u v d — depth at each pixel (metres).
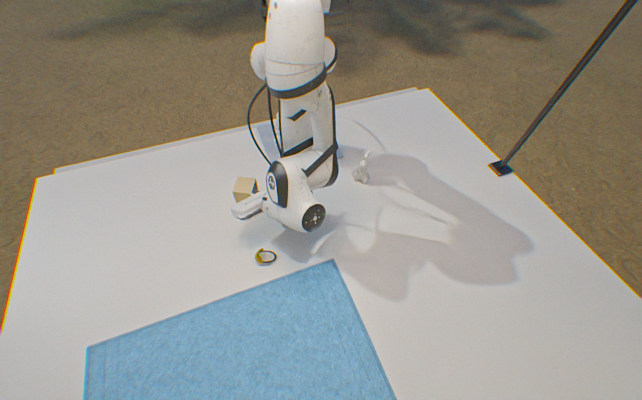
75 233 0.897
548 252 0.897
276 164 0.655
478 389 0.682
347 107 1.295
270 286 0.812
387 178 1.057
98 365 0.691
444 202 0.999
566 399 0.675
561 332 0.761
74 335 0.730
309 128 1.049
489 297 0.810
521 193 1.031
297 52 0.495
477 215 0.971
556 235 0.933
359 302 0.794
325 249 0.885
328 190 1.018
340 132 1.197
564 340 0.750
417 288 0.821
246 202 0.815
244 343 0.726
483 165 1.106
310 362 0.705
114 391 0.662
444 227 0.941
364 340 0.737
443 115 1.277
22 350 0.708
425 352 0.726
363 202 0.992
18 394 0.656
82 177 1.027
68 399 0.653
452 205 0.993
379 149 1.144
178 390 0.666
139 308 0.772
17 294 0.785
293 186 0.645
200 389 0.668
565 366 0.715
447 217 0.964
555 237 0.928
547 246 0.909
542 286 0.833
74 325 0.743
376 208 0.978
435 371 0.702
